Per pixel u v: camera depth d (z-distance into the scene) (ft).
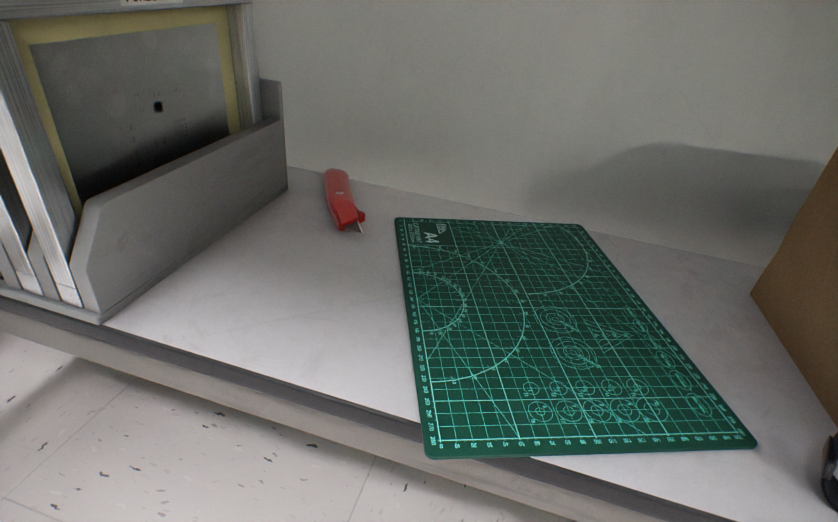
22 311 1.166
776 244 1.956
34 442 1.556
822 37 1.581
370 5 1.935
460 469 1.051
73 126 1.040
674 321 1.343
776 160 1.802
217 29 1.399
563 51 1.820
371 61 2.049
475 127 2.066
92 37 1.035
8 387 1.726
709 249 2.045
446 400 1.006
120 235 1.100
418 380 1.046
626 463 0.930
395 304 1.283
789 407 1.102
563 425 0.980
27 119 0.893
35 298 1.126
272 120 1.633
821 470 0.885
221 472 1.532
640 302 1.388
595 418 1.004
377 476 1.574
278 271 1.359
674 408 1.050
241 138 1.459
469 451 0.905
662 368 1.157
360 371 1.065
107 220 1.056
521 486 1.021
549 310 1.311
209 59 1.396
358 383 1.035
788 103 1.700
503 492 1.049
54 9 0.893
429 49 1.956
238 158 1.466
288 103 2.264
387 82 2.076
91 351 1.243
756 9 1.593
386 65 2.040
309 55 2.115
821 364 1.146
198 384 1.178
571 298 1.371
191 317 1.160
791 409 1.097
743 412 1.074
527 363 1.125
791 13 1.572
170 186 1.217
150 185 1.152
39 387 1.740
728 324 1.356
